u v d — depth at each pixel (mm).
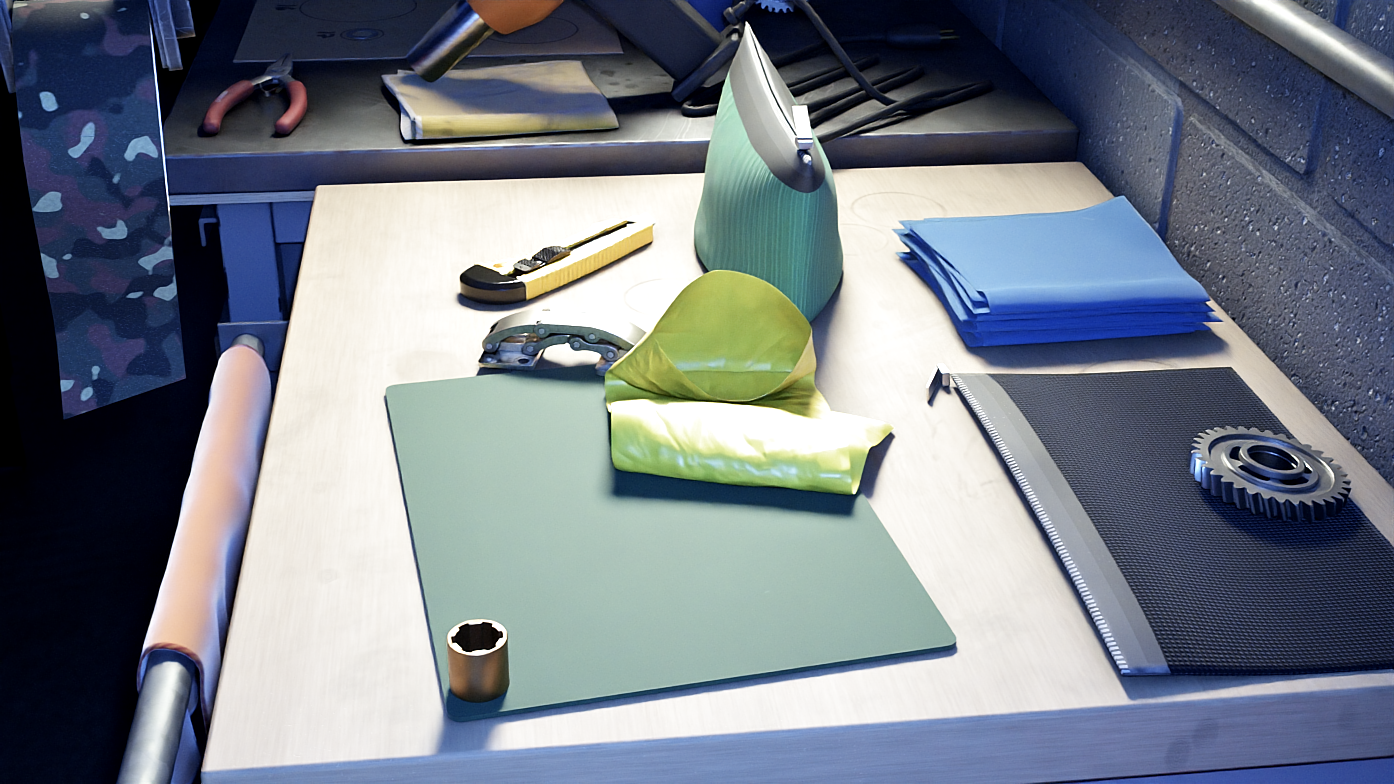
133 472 2537
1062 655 723
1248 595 759
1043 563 786
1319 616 748
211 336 2952
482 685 678
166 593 914
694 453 831
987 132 1272
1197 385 945
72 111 575
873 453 875
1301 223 965
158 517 2426
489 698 683
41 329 2966
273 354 1219
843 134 1251
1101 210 1103
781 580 764
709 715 683
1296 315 976
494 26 1298
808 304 1000
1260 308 1021
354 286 1050
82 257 610
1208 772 739
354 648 719
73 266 613
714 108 1295
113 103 579
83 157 580
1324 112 937
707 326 921
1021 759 698
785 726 678
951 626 740
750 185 1003
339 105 1302
